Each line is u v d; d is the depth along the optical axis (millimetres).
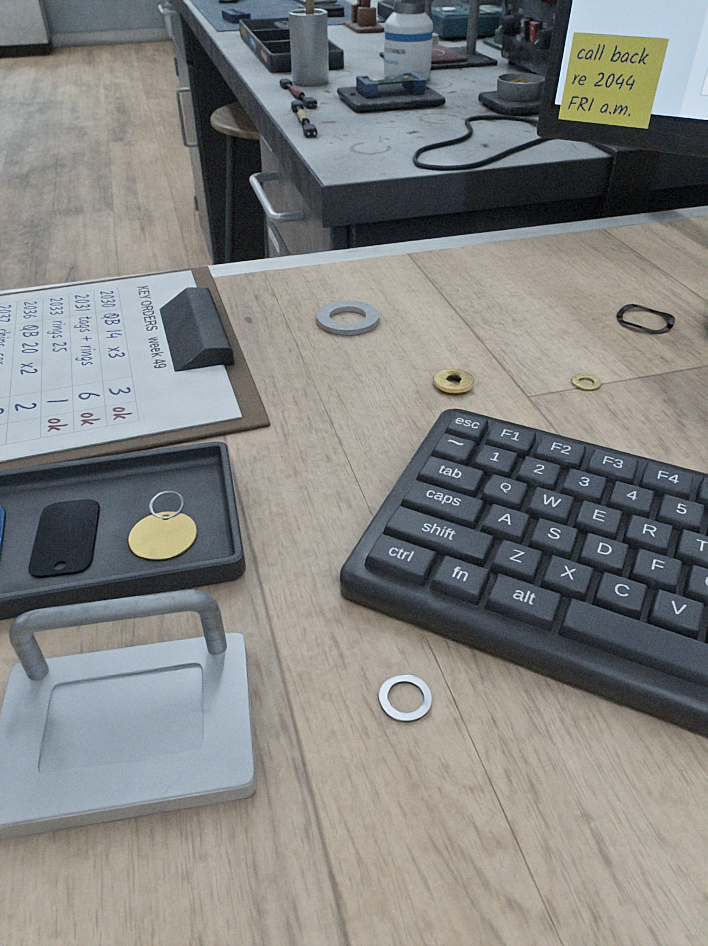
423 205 647
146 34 5843
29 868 232
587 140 505
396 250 605
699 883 227
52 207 2996
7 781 244
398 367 464
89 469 373
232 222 1844
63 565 328
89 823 242
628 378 451
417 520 324
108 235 2760
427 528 320
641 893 225
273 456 394
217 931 218
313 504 364
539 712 274
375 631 303
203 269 572
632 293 541
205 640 280
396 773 256
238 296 543
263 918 221
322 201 620
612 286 550
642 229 636
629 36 462
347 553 338
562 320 510
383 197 632
